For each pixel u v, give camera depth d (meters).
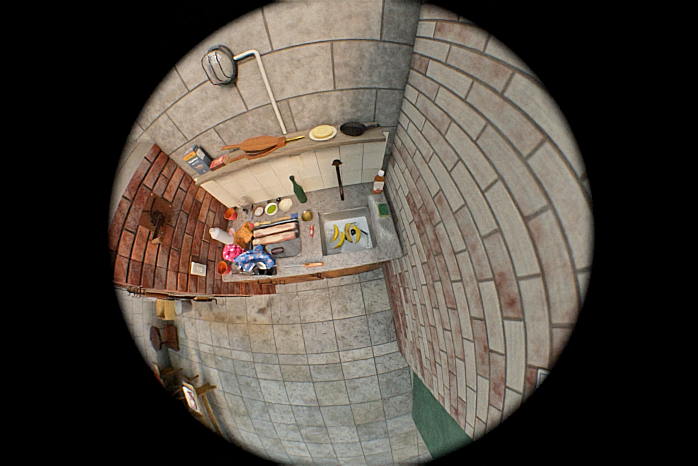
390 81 0.471
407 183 0.777
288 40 0.254
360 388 1.234
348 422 1.015
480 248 0.356
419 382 1.077
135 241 0.273
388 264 1.479
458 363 0.420
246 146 0.545
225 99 0.378
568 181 0.090
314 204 1.094
